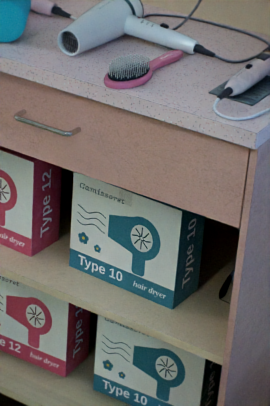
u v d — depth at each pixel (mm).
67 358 2360
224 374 1968
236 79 1837
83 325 2383
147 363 2242
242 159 1781
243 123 1760
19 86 1977
